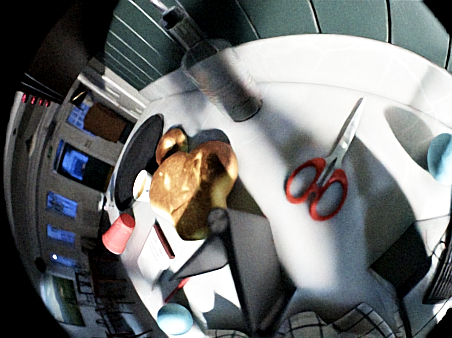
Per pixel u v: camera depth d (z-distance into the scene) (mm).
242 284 75
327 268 120
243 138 232
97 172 3029
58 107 1253
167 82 394
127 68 364
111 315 1379
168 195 187
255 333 56
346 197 138
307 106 199
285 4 98
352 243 118
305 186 164
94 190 2977
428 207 77
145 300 209
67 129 1835
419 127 104
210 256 122
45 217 1238
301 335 74
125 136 2335
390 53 78
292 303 119
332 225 135
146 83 458
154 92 508
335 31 105
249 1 107
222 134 258
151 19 148
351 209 131
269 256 128
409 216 91
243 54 208
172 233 233
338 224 133
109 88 755
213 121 285
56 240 1567
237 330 124
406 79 88
